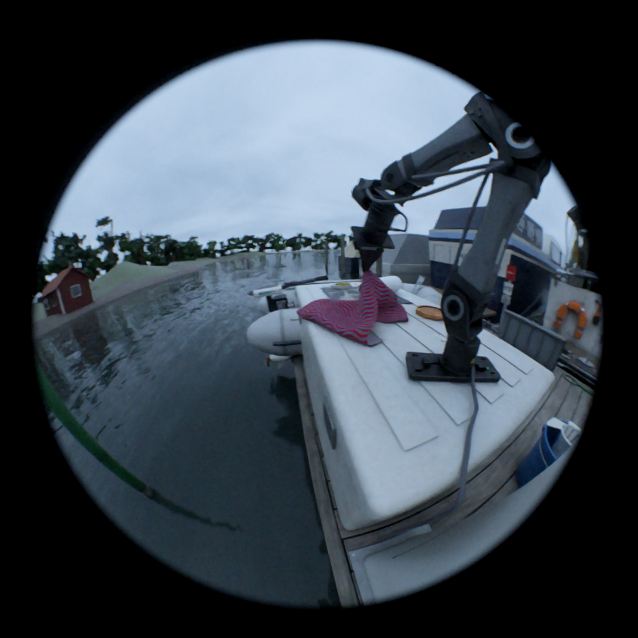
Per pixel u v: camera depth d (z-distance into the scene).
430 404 0.215
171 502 0.542
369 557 0.212
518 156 0.062
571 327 0.914
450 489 0.392
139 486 0.470
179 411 1.312
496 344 0.323
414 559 0.088
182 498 0.598
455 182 0.132
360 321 0.458
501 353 0.286
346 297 0.712
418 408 0.210
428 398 0.227
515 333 1.121
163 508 0.481
